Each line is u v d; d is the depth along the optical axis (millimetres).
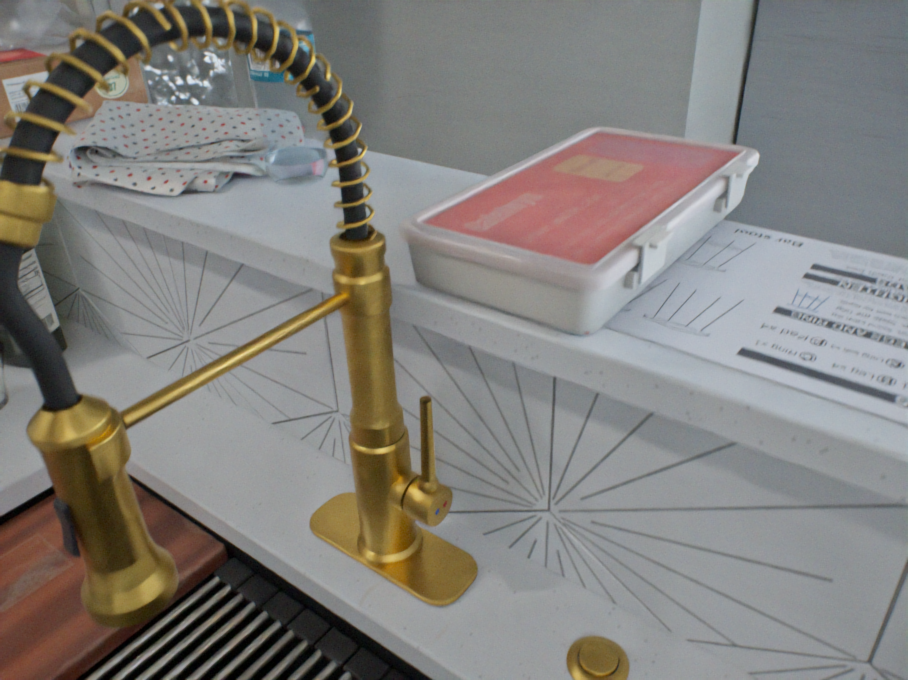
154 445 806
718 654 562
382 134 2323
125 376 925
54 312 951
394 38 2134
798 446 406
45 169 820
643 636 583
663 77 1716
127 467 805
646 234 484
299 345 727
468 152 2150
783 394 420
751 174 2034
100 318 989
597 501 570
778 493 468
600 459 549
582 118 1885
